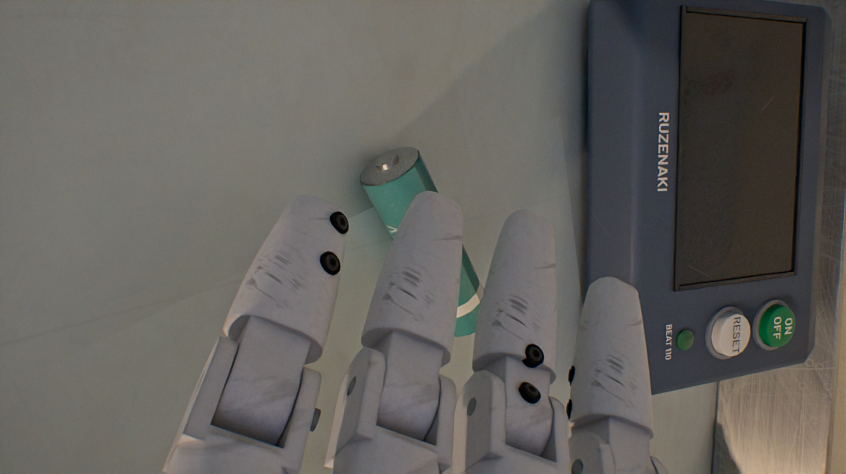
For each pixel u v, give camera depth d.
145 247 0.103
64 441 0.095
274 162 0.122
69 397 0.095
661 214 0.211
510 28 0.182
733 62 0.216
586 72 0.221
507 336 0.102
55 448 0.094
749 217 0.227
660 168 0.209
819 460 0.345
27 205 0.089
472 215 0.173
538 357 0.101
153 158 0.103
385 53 0.143
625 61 0.205
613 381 0.106
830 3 0.340
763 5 0.220
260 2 0.117
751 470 0.367
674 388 0.223
